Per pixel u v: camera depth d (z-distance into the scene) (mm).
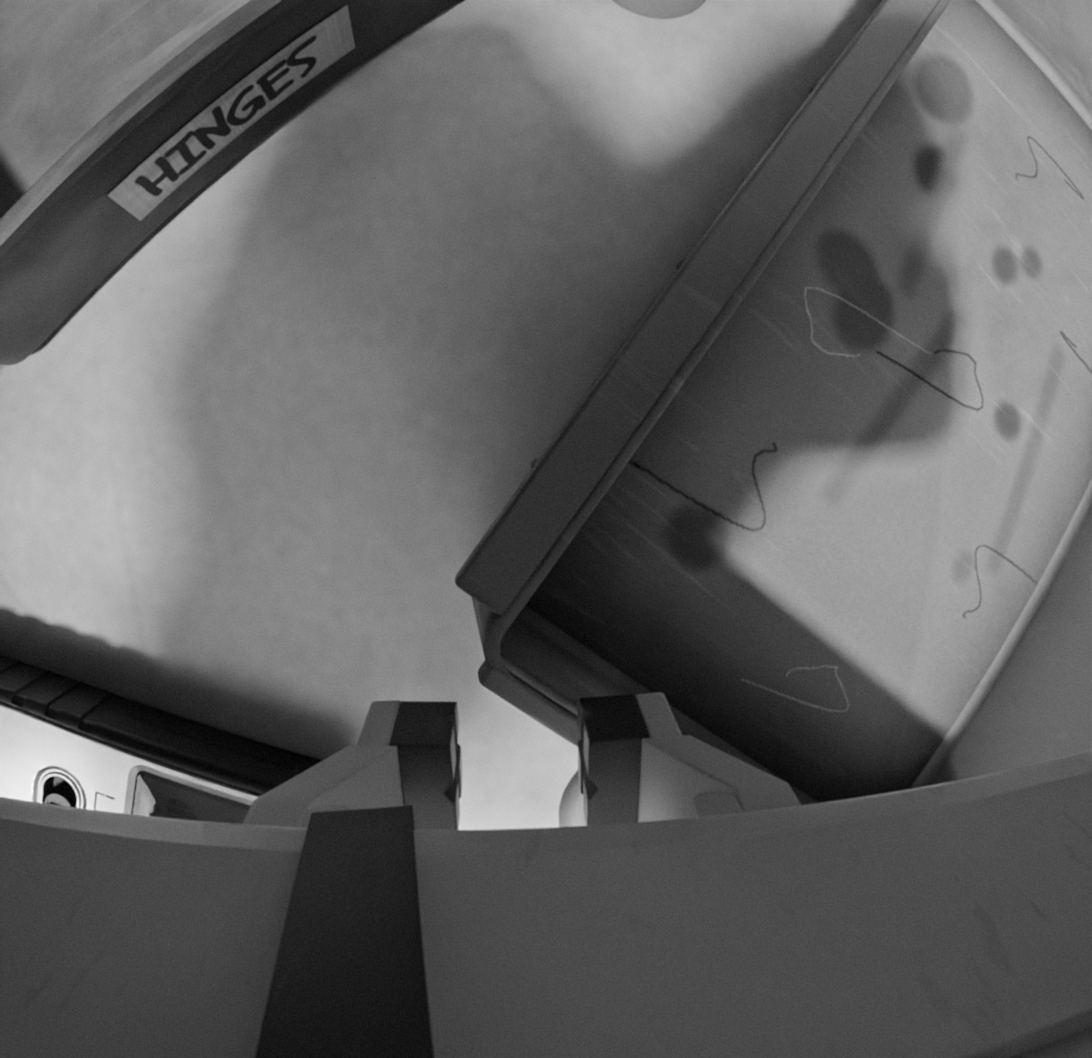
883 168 210
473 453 201
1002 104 216
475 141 193
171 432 187
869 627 222
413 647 203
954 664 230
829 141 132
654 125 201
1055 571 232
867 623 222
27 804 69
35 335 167
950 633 228
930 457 221
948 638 228
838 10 206
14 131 165
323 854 64
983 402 223
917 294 216
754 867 65
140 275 181
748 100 204
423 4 173
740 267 131
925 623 226
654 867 66
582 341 203
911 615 225
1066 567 228
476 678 207
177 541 190
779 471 213
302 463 194
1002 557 230
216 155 169
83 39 166
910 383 218
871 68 132
